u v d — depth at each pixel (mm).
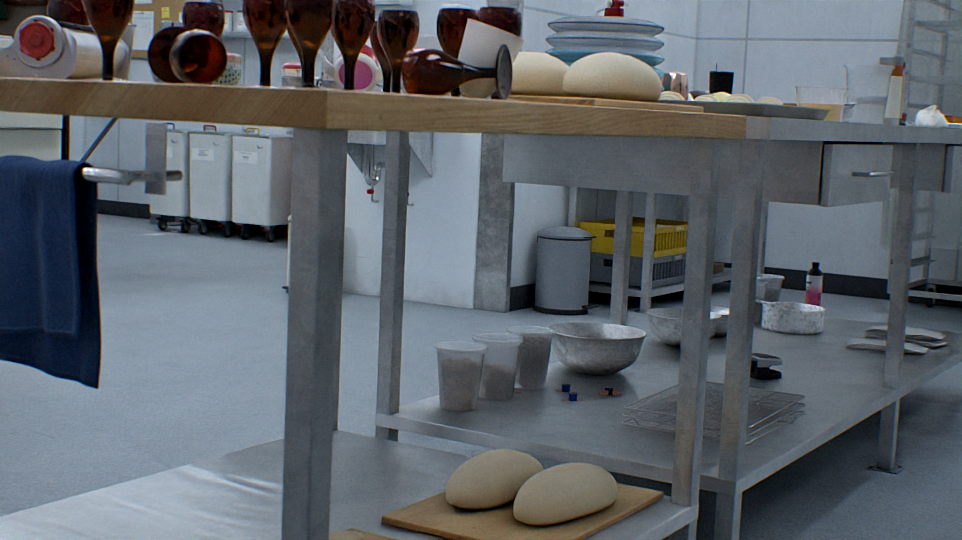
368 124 1389
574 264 6038
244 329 5292
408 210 6263
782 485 3342
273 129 9285
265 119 1371
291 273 1407
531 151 3149
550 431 2856
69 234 1428
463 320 5774
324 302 1406
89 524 2097
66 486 3058
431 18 6121
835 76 7210
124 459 3309
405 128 1446
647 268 6229
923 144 3748
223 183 8739
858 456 3675
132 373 4348
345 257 6476
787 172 2829
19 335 1515
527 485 2180
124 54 1939
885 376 3516
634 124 1930
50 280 1440
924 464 3619
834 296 7187
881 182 3113
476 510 2222
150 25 9809
